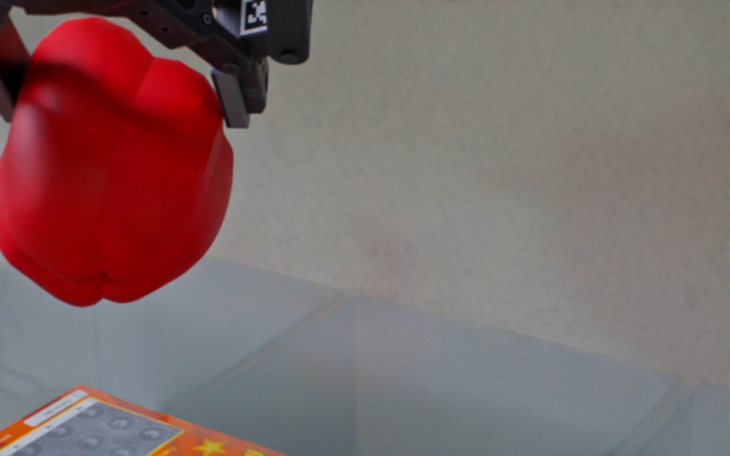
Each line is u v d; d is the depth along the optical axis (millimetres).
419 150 630
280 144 669
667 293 589
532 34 582
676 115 562
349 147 649
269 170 678
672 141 566
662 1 549
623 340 607
